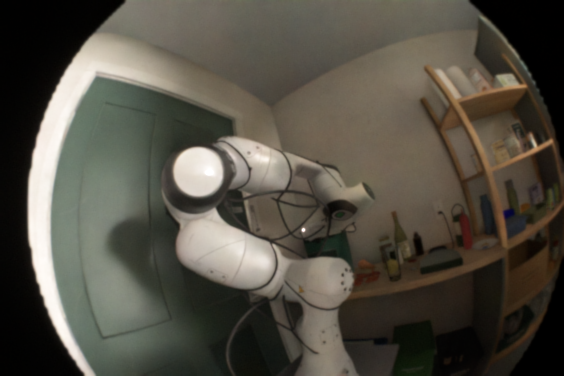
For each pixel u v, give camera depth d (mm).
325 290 306
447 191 826
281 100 1487
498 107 463
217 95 943
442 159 835
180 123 674
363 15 656
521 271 318
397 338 765
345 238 1034
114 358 182
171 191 180
